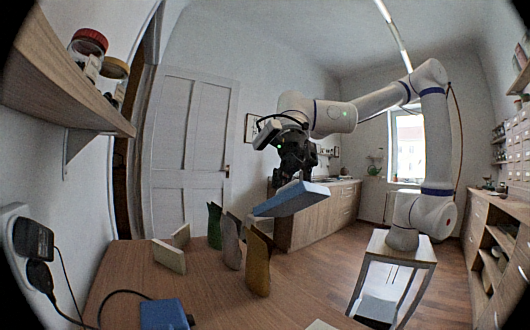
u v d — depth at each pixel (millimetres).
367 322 537
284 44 2362
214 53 1730
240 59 1956
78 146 183
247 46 2008
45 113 66
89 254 205
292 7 1551
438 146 421
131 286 223
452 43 1134
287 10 1613
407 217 549
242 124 2014
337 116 441
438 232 363
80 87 69
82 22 96
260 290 312
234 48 1890
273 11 1645
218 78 1637
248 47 2019
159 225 1301
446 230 359
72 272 110
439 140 417
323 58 2665
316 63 2856
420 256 455
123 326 110
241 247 558
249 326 211
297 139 370
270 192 2173
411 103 2186
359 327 186
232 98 1746
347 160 3288
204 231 1576
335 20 1671
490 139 1009
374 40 1865
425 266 405
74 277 109
